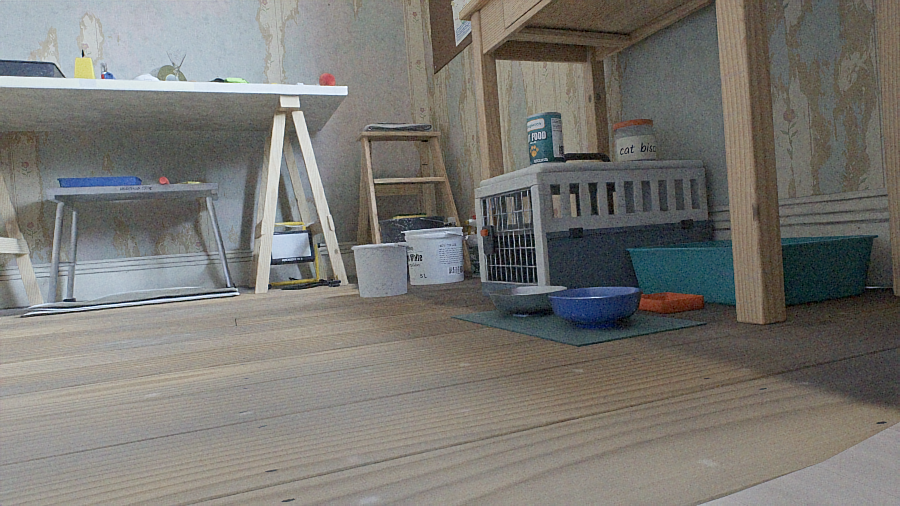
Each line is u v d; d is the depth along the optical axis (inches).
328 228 91.69
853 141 42.63
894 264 37.16
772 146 30.97
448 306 50.82
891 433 13.47
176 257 106.42
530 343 30.60
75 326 58.44
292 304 64.57
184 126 102.41
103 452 17.98
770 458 13.74
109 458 17.36
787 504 11.22
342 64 118.68
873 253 41.12
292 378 26.56
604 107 65.54
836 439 14.58
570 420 17.66
